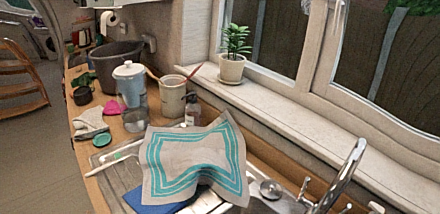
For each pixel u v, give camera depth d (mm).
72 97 936
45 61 3973
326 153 526
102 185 540
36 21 3698
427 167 431
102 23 1071
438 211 357
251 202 613
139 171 632
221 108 829
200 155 595
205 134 819
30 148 1590
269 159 701
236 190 587
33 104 2125
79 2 1627
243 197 589
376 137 543
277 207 566
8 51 3472
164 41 998
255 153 745
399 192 390
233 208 579
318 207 259
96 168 580
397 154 486
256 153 741
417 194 388
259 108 694
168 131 820
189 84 947
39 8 2271
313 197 602
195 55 980
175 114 891
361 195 472
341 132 619
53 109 2239
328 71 633
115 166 629
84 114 802
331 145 557
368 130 563
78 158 609
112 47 1091
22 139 1682
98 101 952
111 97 999
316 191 586
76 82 1070
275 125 625
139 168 643
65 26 2181
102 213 457
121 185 568
